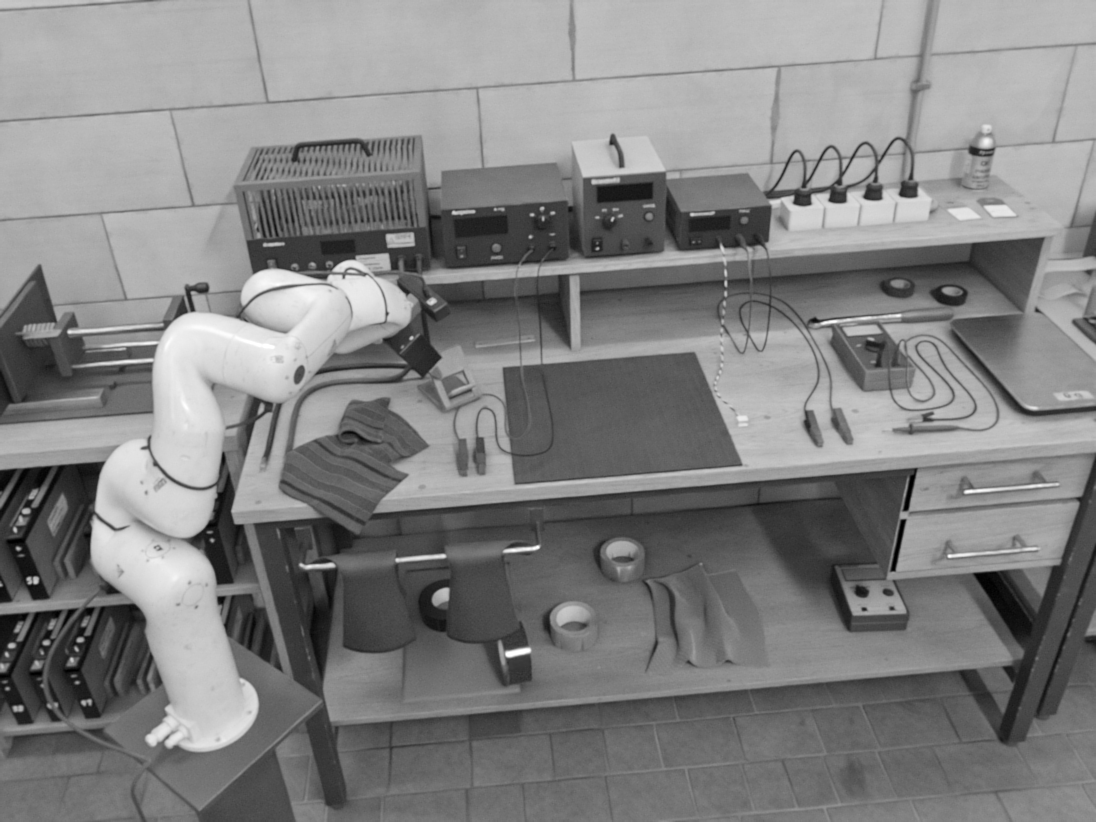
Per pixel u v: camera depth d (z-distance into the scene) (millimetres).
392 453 1697
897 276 2184
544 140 2014
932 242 1887
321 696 1938
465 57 1914
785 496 2576
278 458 1731
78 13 1822
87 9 1820
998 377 1778
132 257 2090
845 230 1926
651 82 1966
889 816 2040
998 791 2078
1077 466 1757
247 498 1642
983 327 1924
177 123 1945
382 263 1846
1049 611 1938
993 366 1807
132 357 2042
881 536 1884
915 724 2225
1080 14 1952
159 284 2128
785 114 2019
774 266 2206
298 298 1268
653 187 1803
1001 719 2224
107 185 2001
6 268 2083
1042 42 1977
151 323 1911
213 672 1314
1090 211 2189
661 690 2067
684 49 1936
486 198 1832
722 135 2036
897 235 1895
